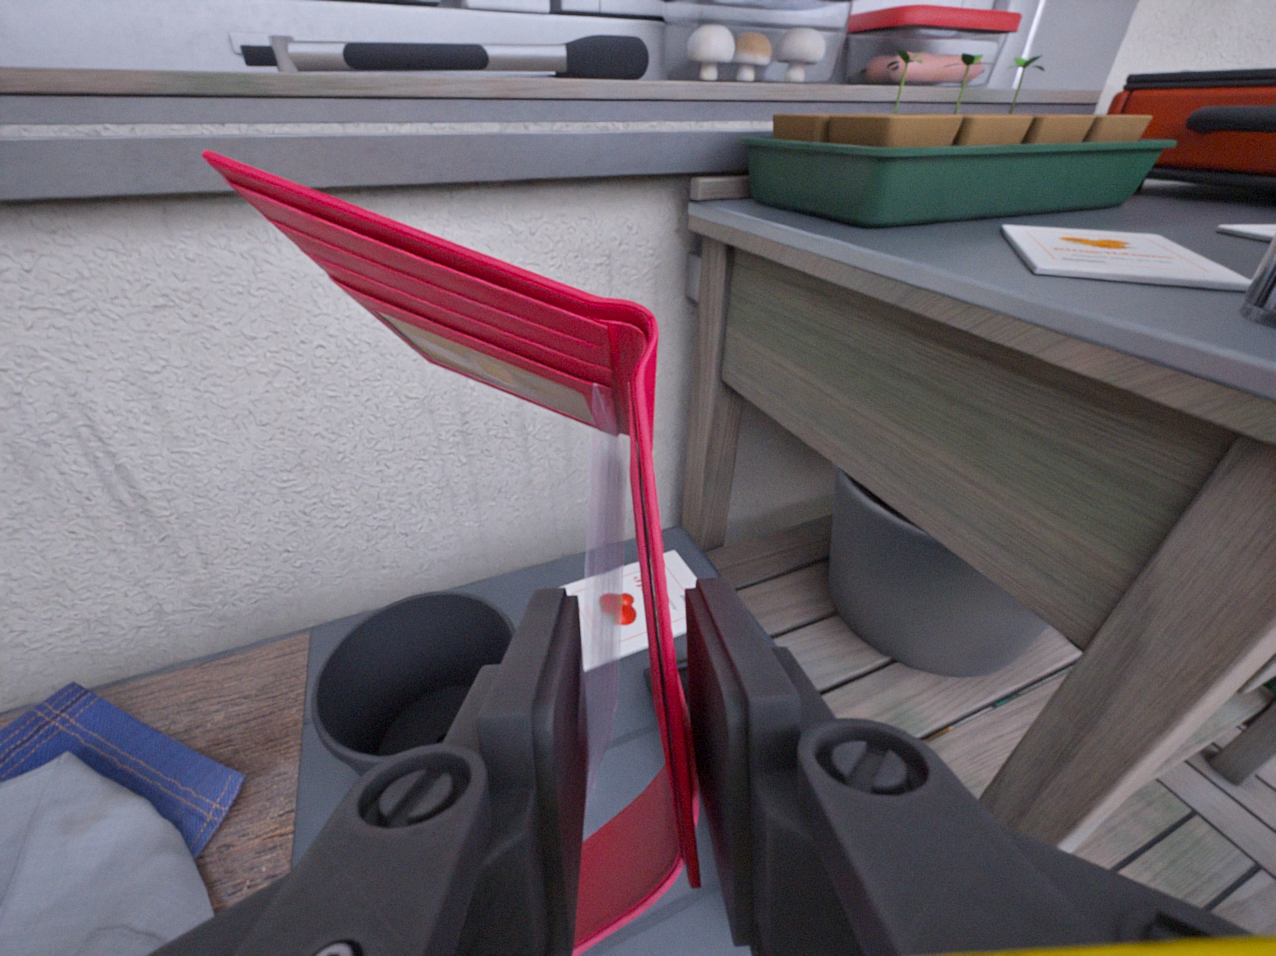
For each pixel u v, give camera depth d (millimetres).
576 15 522
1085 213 403
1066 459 249
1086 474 242
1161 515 220
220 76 336
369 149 352
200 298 392
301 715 345
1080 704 258
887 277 290
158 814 285
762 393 459
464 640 340
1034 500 266
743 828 57
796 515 799
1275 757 815
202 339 405
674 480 667
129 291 374
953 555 403
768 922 51
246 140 327
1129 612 231
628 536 685
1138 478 225
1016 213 384
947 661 480
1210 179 447
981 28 524
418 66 399
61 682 497
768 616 555
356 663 306
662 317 545
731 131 436
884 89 509
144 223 359
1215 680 209
